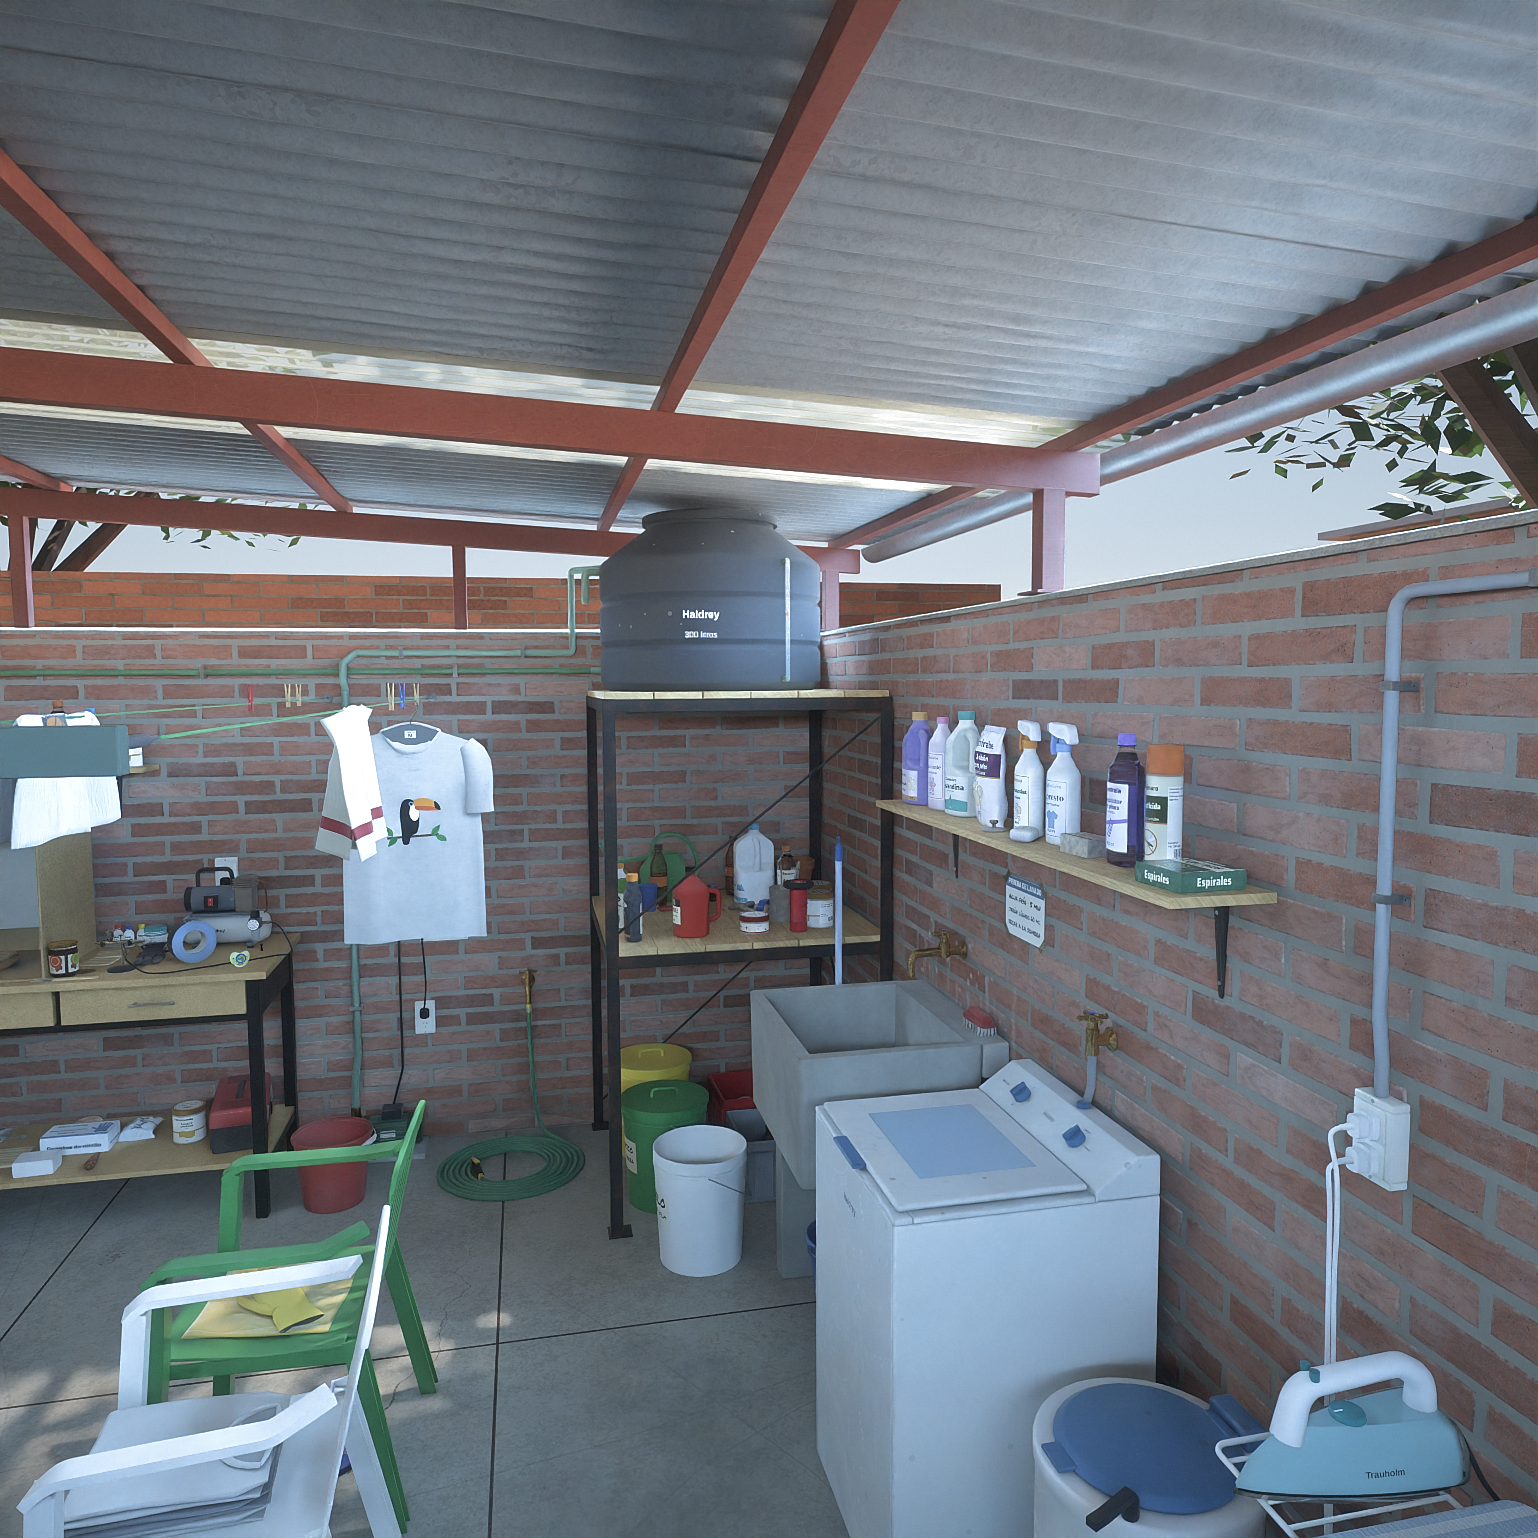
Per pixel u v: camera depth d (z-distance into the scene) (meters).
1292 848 1.754
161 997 3.570
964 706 3.045
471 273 1.795
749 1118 4.042
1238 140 1.302
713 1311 3.128
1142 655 2.165
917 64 1.156
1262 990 1.832
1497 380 5.020
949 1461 1.992
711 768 4.468
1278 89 1.169
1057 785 2.292
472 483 3.702
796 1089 2.721
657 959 3.513
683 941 3.603
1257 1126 1.853
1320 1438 1.294
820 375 2.306
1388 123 1.250
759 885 4.148
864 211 1.527
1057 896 2.539
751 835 4.184
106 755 0.852
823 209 1.519
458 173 1.435
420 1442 2.595
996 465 2.630
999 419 2.571
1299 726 1.729
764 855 4.205
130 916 4.041
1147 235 1.550
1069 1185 2.030
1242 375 2.016
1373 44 1.094
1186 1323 2.071
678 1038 4.518
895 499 3.698
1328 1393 1.298
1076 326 1.938
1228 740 1.903
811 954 3.623
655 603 3.584
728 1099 4.433
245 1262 2.205
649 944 3.564
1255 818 1.836
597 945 4.405
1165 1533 1.546
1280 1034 1.789
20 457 3.603
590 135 1.323
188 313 2.054
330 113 1.312
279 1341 2.328
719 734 4.464
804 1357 2.913
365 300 1.965
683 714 4.427
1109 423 2.454
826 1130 2.368
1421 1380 1.324
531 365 2.324
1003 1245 1.983
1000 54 1.151
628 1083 4.084
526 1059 4.393
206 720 4.048
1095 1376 2.044
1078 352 2.096
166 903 4.062
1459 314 1.726
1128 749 2.224
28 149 1.441
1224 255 1.591
